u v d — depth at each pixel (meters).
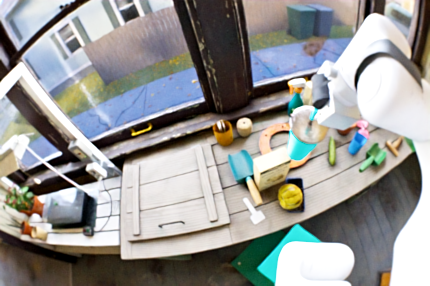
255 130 0.890
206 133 0.958
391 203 0.983
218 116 0.929
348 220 1.102
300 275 0.225
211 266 1.221
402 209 0.880
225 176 0.778
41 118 0.699
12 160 0.411
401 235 0.061
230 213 0.671
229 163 0.757
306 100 0.812
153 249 0.639
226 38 0.632
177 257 1.042
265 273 0.478
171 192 0.771
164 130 0.965
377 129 0.673
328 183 0.622
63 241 0.781
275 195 0.666
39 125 0.725
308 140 0.368
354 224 1.058
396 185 1.046
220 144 0.877
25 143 0.474
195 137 0.960
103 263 1.370
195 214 0.683
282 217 0.603
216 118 0.924
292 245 0.298
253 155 0.806
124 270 1.305
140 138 0.976
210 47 0.652
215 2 0.515
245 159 0.792
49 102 0.566
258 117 0.938
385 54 0.094
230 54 0.688
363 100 0.124
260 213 0.636
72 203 0.902
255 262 1.150
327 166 0.667
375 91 0.105
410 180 0.976
